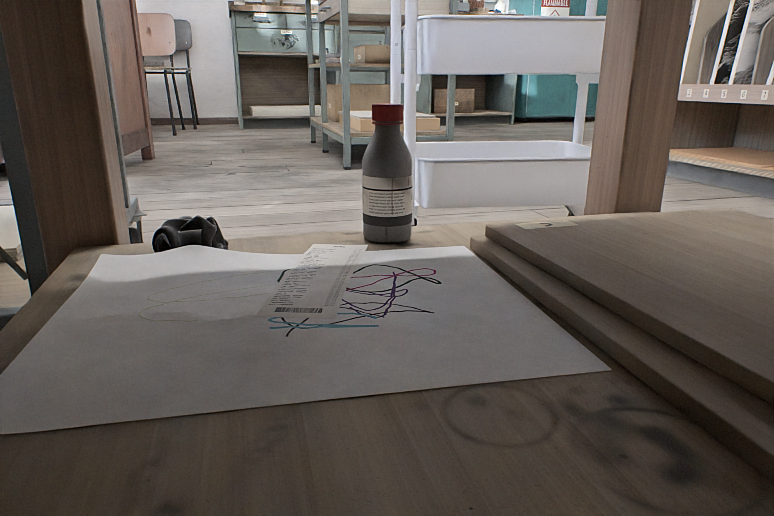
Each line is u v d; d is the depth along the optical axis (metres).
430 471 0.256
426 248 0.586
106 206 0.589
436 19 1.137
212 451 0.269
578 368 0.345
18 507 0.235
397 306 0.437
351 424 0.290
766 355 0.312
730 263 0.466
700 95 2.221
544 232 0.557
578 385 0.328
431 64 1.167
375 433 0.283
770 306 0.379
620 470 0.257
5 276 0.805
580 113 1.500
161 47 4.281
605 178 0.762
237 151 3.255
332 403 0.309
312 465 0.260
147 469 0.257
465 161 1.227
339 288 0.473
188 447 0.272
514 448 0.272
